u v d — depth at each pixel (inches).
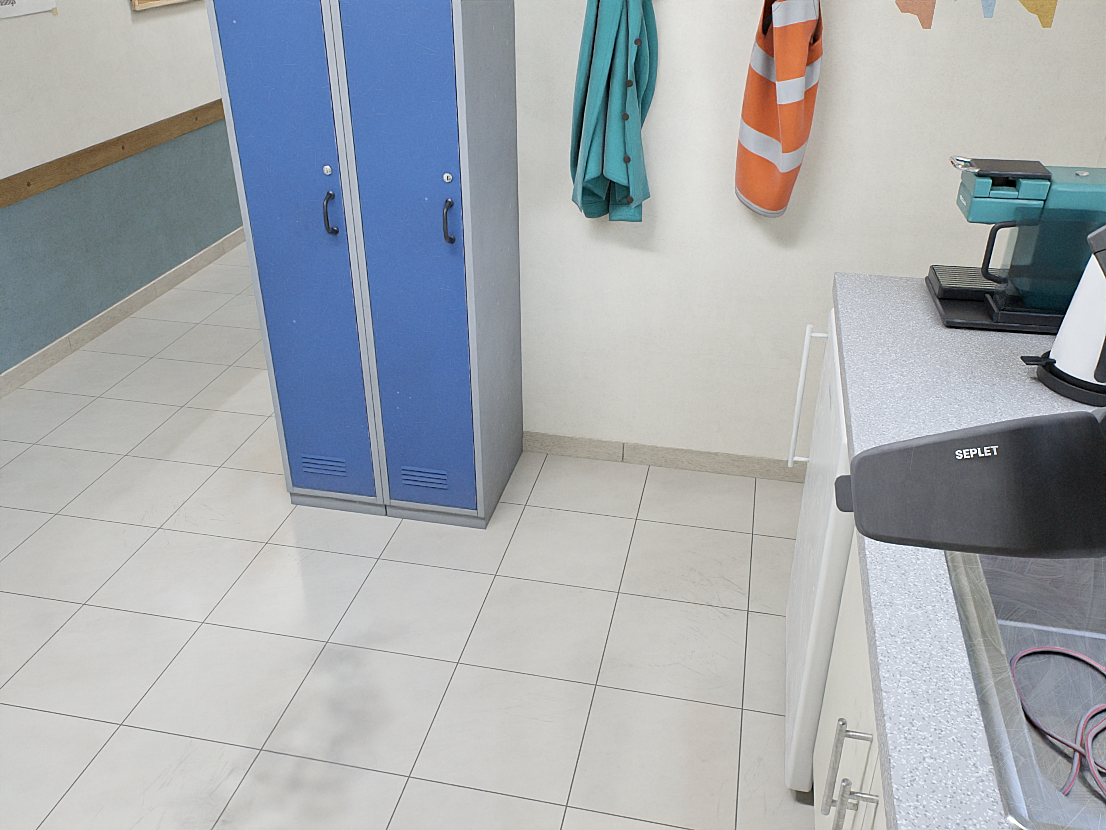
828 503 62.88
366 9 81.36
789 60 86.15
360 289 94.43
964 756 34.11
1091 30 86.11
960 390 58.63
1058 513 13.74
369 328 96.32
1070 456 14.10
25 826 72.95
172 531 105.77
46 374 139.62
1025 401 57.38
